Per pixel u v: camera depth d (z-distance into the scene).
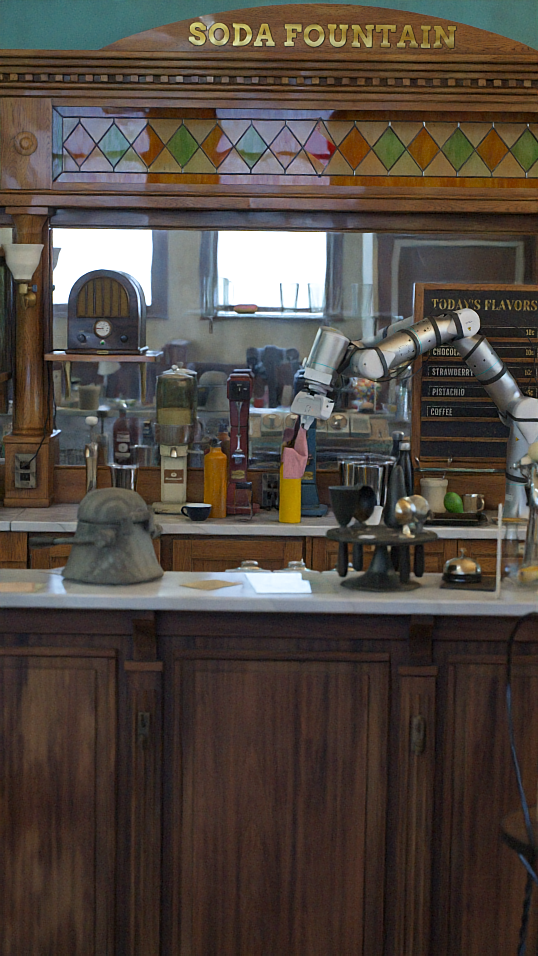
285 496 6.077
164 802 3.901
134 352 6.306
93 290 6.285
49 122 6.242
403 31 6.141
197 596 3.737
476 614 3.730
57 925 3.924
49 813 3.897
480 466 6.478
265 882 3.905
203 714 3.867
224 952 3.924
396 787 3.888
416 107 6.220
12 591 3.746
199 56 6.109
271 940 3.920
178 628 3.842
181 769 3.888
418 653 3.828
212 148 6.411
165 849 3.913
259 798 3.885
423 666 3.831
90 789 3.889
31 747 3.881
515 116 6.380
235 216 6.419
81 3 6.395
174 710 3.864
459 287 6.409
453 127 6.388
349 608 3.730
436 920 3.919
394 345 6.063
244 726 3.868
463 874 3.896
